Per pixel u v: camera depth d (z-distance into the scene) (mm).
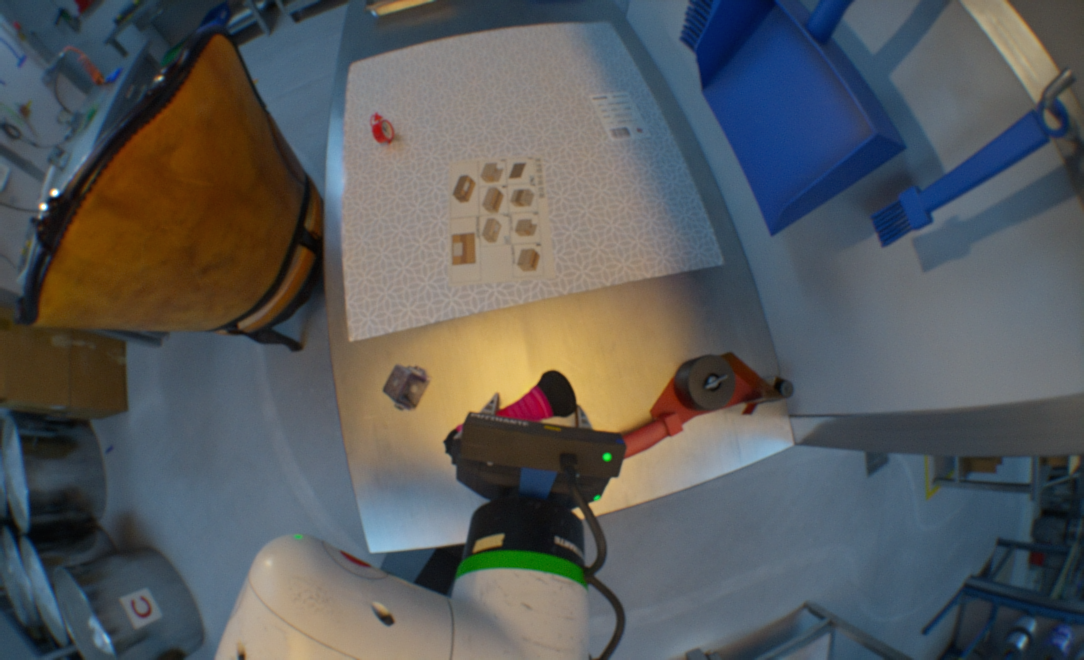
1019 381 129
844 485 1220
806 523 1190
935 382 227
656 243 529
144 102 251
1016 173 103
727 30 309
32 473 554
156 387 1211
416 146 552
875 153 202
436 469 462
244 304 766
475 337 496
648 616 1119
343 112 570
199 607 1007
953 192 141
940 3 98
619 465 271
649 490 463
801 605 1111
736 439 478
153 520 1076
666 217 538
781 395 437
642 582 1149
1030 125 59
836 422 383
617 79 594
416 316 499
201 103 363
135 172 288
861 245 304
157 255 410
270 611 113
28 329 570
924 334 238
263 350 1270
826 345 392
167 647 703
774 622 1099
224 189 504
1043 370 103
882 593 1097
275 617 112
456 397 481
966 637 815
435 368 487
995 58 78
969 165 120
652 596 1137
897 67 179
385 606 148
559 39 614
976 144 133
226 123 446
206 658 935
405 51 602
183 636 829
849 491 1214
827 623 915
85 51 890
